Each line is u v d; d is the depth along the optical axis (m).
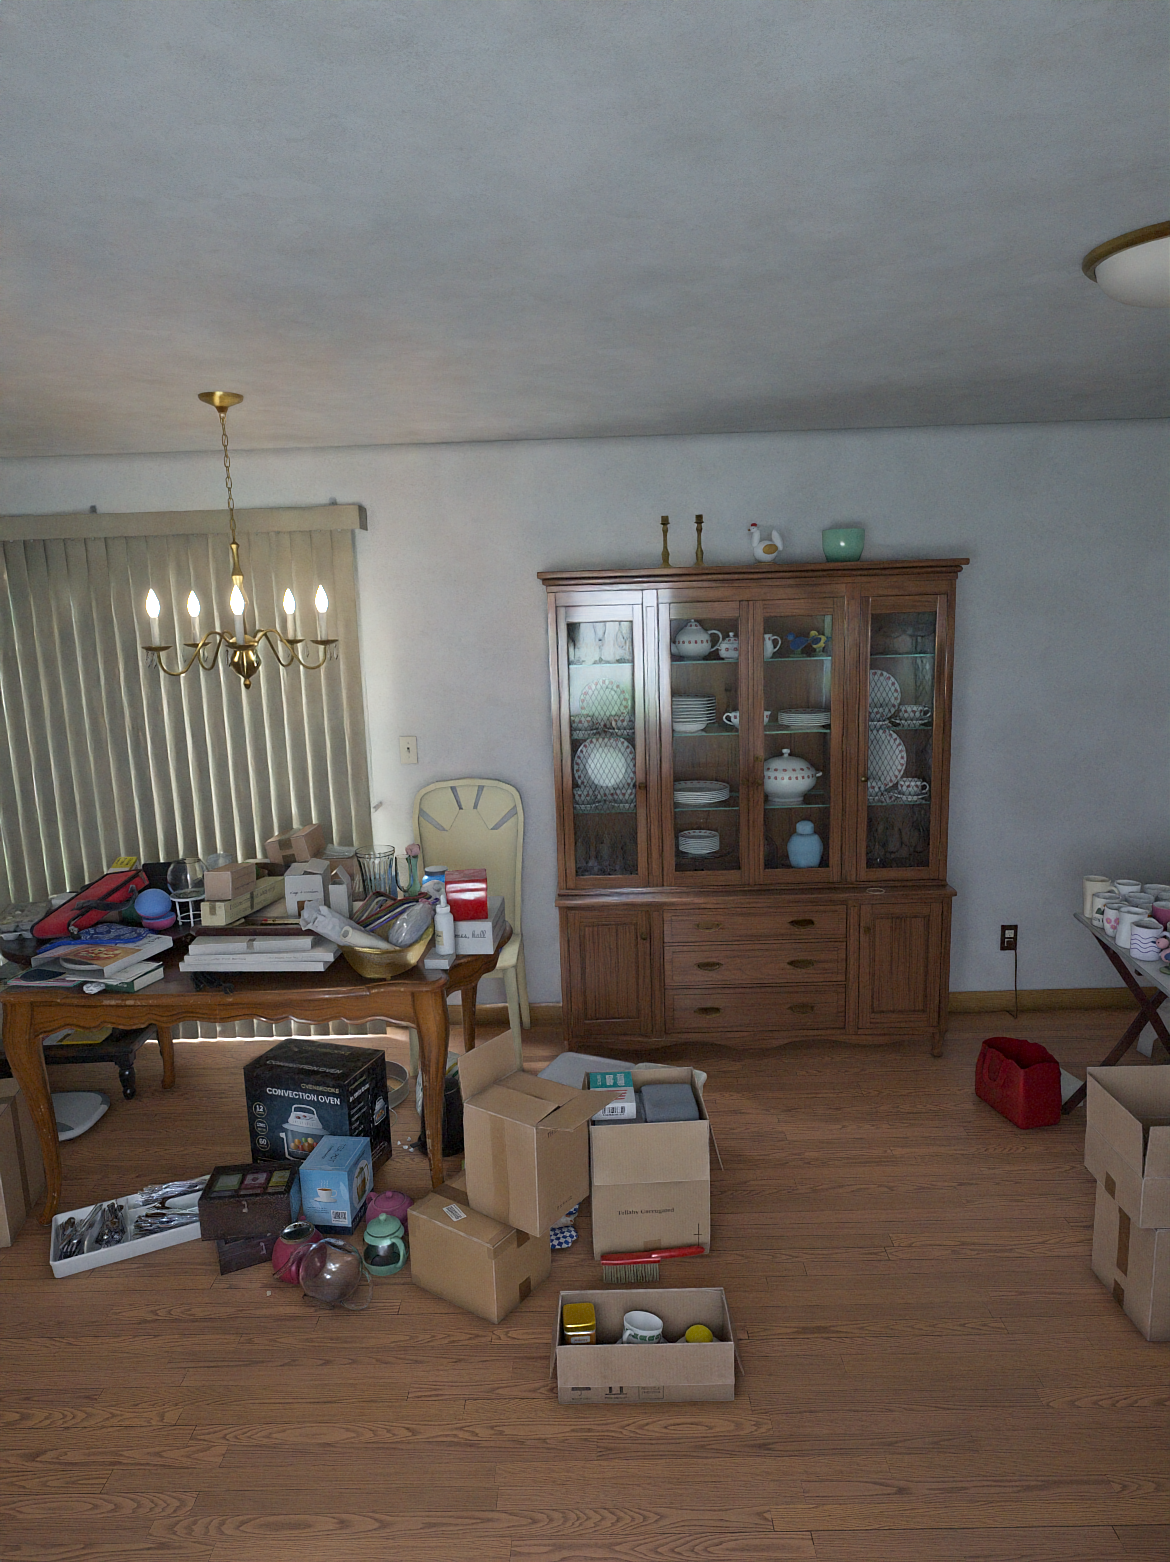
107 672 3.982
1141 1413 2.173
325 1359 2.408
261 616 3.939
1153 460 3.900
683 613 3.648
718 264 1.956
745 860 3.810
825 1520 1.945
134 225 1.672
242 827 4.090
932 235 1.836
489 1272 2.487
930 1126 3.380
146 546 3.903
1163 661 4.037
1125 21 1.166
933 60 1.237
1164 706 4.070
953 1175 3.089
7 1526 1.988
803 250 1.893
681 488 3.936
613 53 1.199
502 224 1.719
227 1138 3.448
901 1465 2.062
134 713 4.009
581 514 3.957
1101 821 4.157
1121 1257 2.487
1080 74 1.282
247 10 1.091
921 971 3.814
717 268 1.979
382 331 2.345
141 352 2.460
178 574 3.911
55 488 3.959
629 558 3.985
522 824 4.120
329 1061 3.166
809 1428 2.162
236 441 3.733
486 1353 2.411
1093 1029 4.088
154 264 1.857
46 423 3.288
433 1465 2.099
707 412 3.462
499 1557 1.890
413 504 3.956
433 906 3.380
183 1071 3.972
